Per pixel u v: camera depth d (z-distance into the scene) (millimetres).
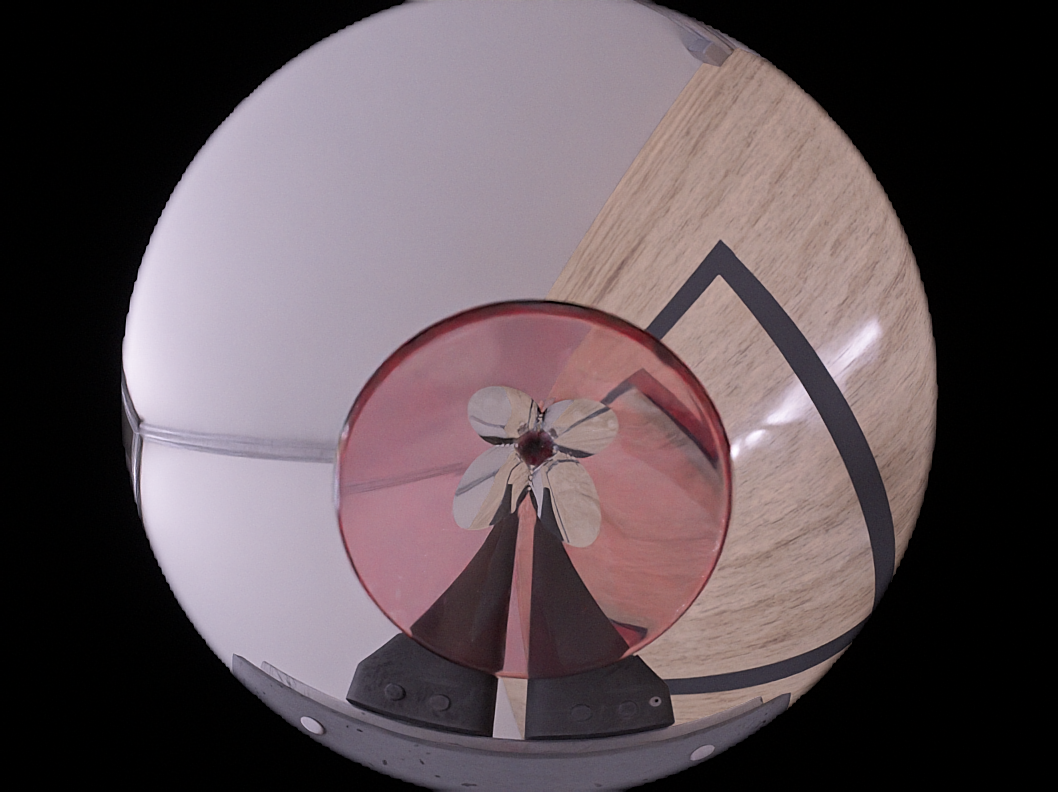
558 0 176
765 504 241
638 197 397
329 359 566
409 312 539
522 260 514
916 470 109
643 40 236
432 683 55
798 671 147
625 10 186
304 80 190
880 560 122
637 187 398
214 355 453
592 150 381
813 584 179
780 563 215
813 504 200
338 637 540
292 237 363
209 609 378
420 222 416
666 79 290
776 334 245
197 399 511
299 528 650
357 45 179
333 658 499
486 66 259
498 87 287
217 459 616
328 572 625
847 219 166
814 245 203
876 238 141
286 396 605
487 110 310
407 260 459
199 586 397
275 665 403
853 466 172
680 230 340
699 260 319
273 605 504
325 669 470
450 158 353
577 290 510
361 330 538
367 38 175
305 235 369
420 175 361
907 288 118
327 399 651
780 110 189
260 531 590
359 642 556
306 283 429
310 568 608
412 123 300
